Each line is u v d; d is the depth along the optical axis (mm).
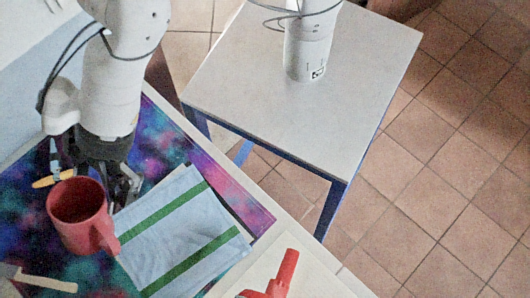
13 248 860
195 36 2081
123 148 636
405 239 1734
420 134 1897
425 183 1817
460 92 1970
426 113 1933
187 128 953
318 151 951
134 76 559
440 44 2063
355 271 1690
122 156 647
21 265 848
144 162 924
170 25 2104
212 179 910
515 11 2131
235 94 1002
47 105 584
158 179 910
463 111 1936
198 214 880
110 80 549
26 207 889
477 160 1853
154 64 1077
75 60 903
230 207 888
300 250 858
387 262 1702
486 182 1820
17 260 851
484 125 1912
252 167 1844
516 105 1946
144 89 988
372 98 998
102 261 850
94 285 834
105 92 560
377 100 996
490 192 1803
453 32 2087
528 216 1766
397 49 1045
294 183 1818
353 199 1793
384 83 1012
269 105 992
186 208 885
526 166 1843
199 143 940
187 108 1029
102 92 560
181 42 2069
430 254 1713
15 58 795
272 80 1015
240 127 972
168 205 887
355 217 1766
